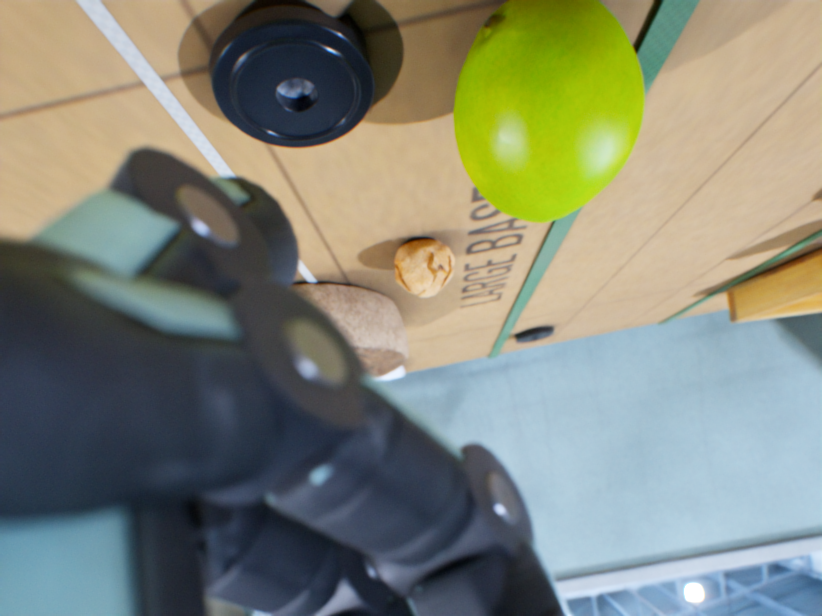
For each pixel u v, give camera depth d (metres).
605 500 0.965
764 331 0.921
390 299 0.453
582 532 0.974
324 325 0.061
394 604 0.093
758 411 0.936
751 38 0.205
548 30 0.145
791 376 0.927
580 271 0.478
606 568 0.979
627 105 0.158
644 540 0.970
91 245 0.054
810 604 7.386
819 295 0.719
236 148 0.212
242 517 0.075
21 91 0.165
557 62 0.147
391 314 0.427
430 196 0.283
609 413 0.948
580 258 0.440
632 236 0.410
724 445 0.945
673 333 0.928
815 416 0.933
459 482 0.072
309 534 0.084
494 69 0.153
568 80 0.149
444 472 0.070
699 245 0.468
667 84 0.224
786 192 0.378
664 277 0.560
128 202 0.063
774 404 0.934
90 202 0.060
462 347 0.742
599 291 0.567
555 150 0.161
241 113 0.179
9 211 0.225
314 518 0.064
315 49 0.159
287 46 0.156
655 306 0.711
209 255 0.069
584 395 0.947
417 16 0.165
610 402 0.946
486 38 0.155
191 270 0.064
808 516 0.953
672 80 0.222
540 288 0.510
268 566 0.078
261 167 0.228
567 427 0.954
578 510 0.970
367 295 0.403
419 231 0.325
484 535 0.074
